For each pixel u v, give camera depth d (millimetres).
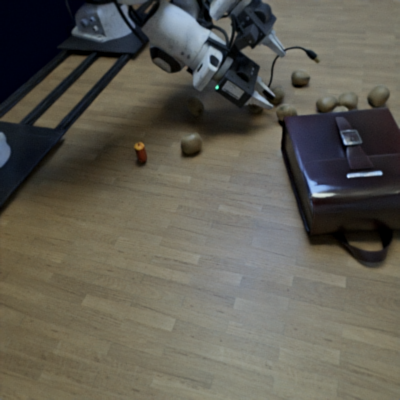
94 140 914
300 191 695
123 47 1189
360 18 1228
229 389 506
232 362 530
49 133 907
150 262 658
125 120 960
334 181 615
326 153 670
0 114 1020
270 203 724
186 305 596
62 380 535
